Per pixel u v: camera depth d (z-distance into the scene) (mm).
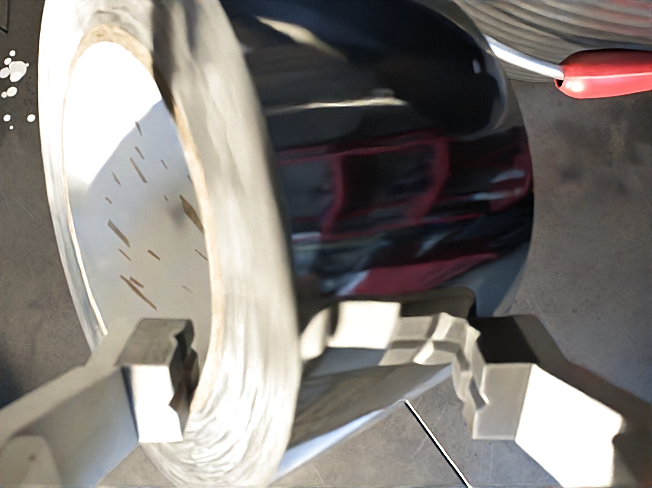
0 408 383
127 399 88
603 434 74
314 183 64
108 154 136
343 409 80
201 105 72
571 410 79
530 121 344
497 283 100
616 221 340
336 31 74
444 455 355
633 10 171
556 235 344
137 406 89
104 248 141
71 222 137
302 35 70
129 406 88
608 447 67
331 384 73
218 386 87
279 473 80
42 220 376
